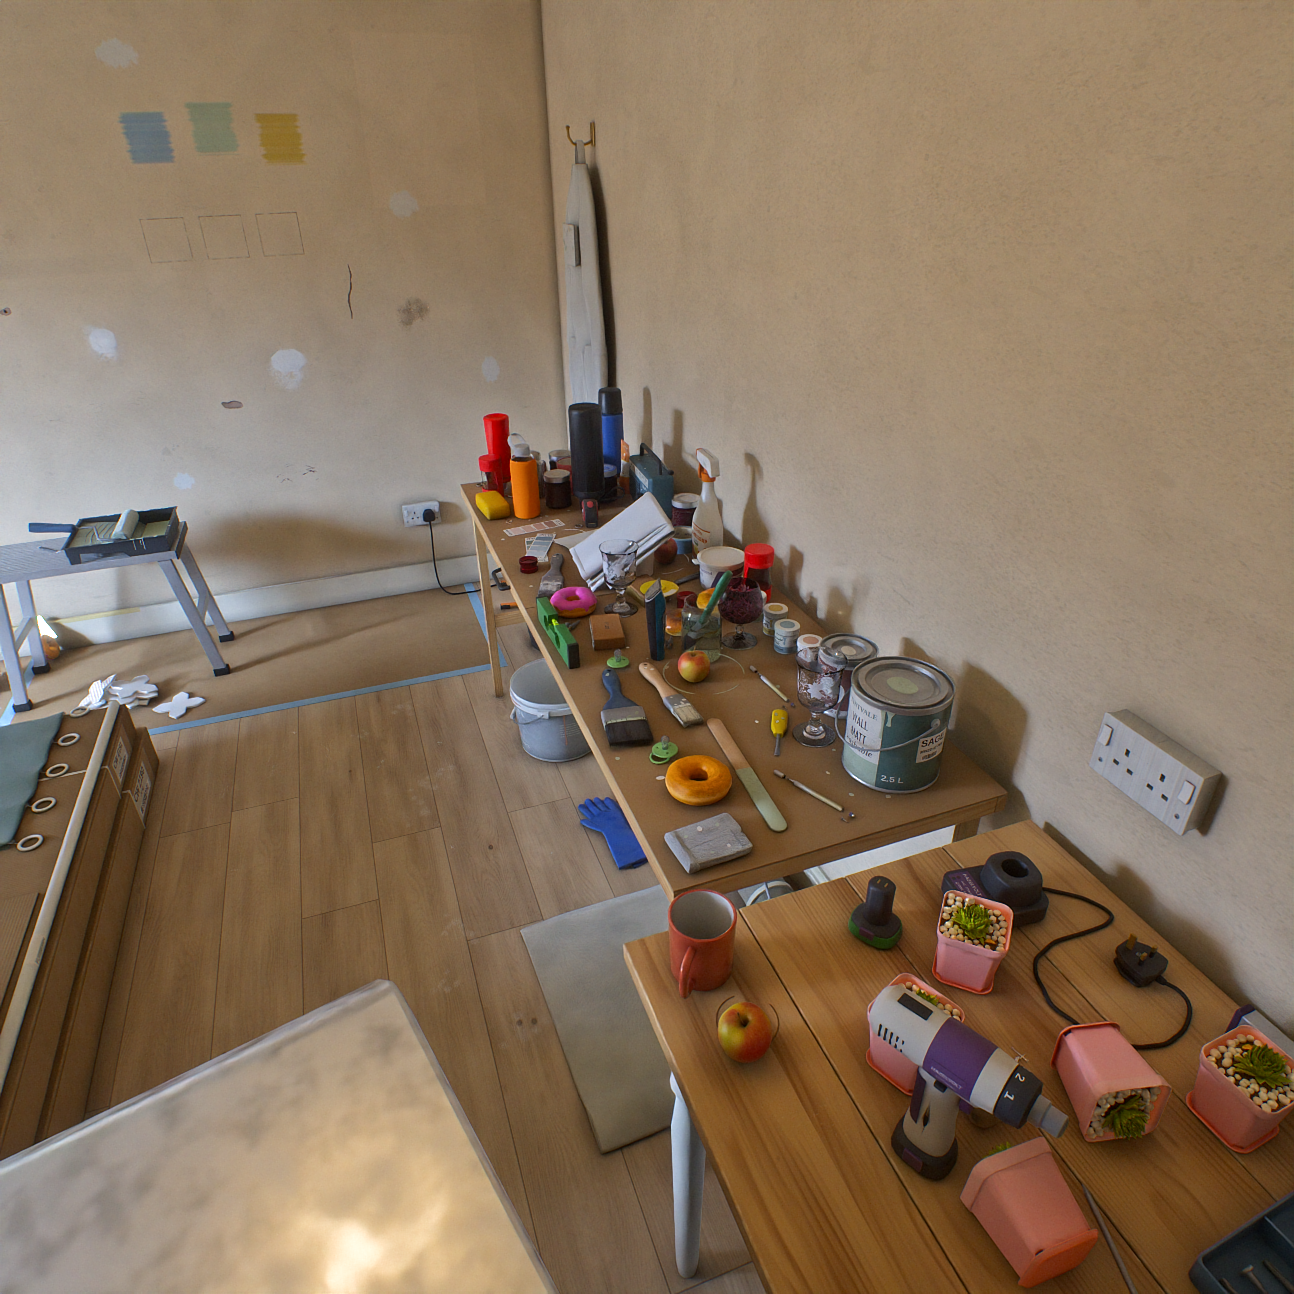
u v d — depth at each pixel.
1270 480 0.865
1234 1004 0.985
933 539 1.410
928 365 1.339
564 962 1.958
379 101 2.829
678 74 1.975
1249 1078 0.827
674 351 2.317
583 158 2.605
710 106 1.857
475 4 2.794
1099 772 1.116
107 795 2.180
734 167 1.808
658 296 2.352
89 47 2.505
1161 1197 0.801
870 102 1.348
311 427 3.235
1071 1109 0.880
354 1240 0.581
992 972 0.982
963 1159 0.838
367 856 2.276
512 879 2.198
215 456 3.163
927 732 1.246
